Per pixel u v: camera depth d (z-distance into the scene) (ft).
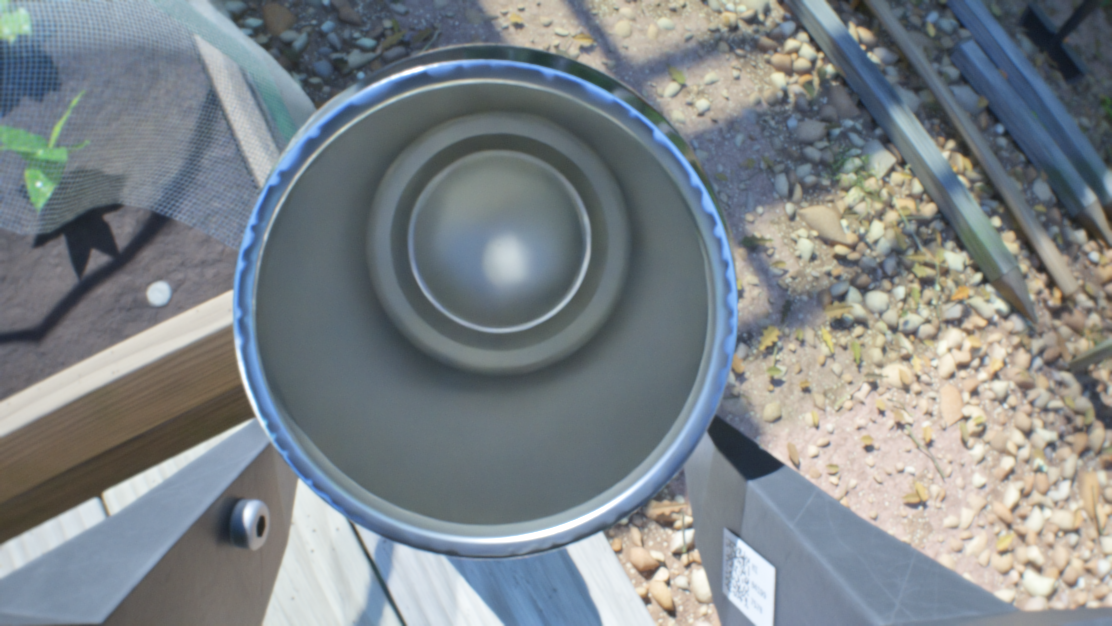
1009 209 5.052
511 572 1.440
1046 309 4.894
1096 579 4.325
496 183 0.659
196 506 0.290
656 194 0.509
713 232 0.301
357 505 0.310
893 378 4.468
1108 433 4.620
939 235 4.842
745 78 5.049
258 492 0.338
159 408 1.773
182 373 1.684
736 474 0.344
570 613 1.431
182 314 1.607
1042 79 5.315
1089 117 5.551
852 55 5.043
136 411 1.717
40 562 0.244
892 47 5.374
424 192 0.681
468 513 0.397
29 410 1.485
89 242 1.758
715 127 4.871
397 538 0.312
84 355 1.658
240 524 0.310
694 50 5.052
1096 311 4.964
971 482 4.350
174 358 1.602
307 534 1.405
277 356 0.388
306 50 4.683
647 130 0.293
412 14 4.833
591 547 1.477
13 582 0.231
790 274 4.594
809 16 5.170
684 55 5.018
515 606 1.421
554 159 0.678
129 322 1.712
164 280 1.758
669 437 0.323
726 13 5.193
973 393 4.595
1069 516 4.370
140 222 1.786
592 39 4.920
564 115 0.578
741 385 4.327
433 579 1.415
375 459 0.418
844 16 5.395
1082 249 5.100
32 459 1.620
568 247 0.675
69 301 1.702
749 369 4.364
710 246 0.303
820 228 4.744
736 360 4.318
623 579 1.466
